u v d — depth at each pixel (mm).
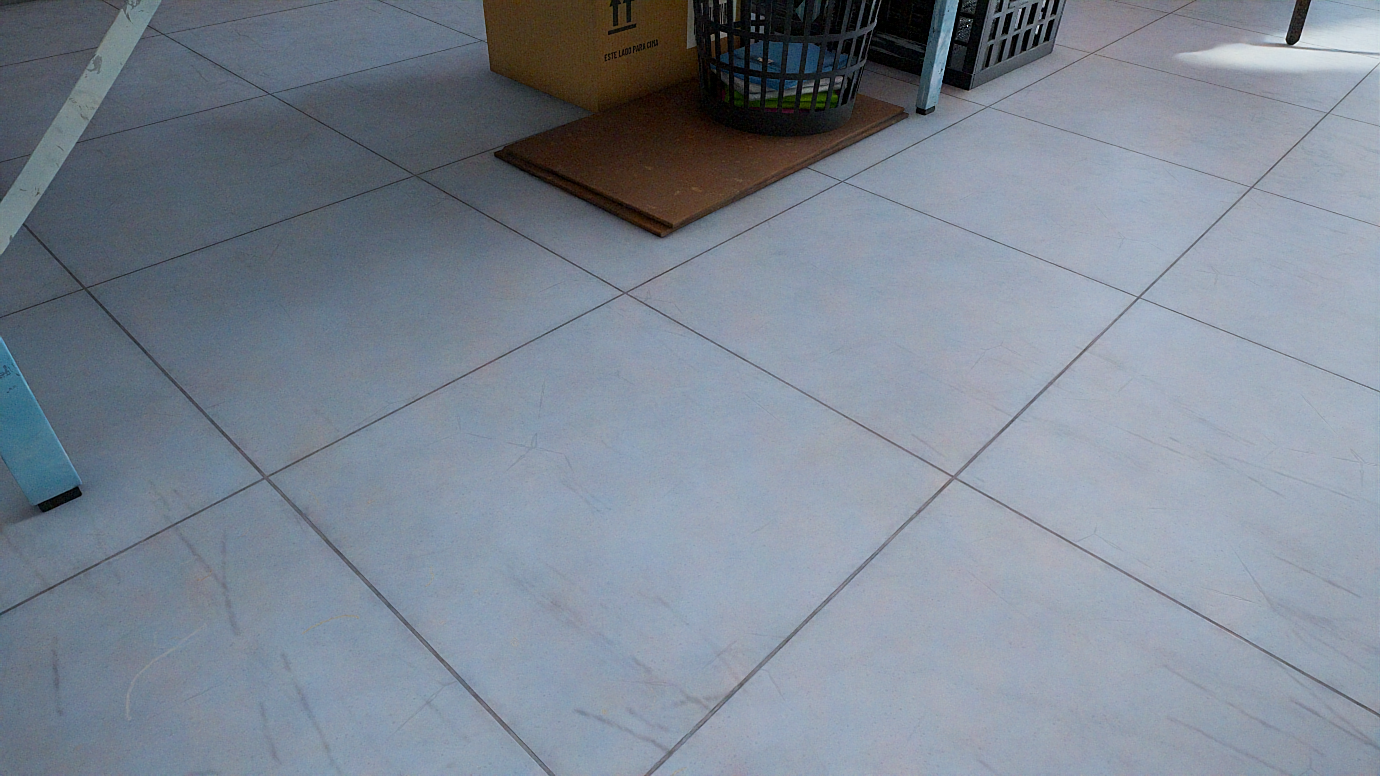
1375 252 1203
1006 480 829
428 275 1084
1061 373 964
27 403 710
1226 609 718
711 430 873
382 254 1120
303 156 1342
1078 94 1656
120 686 634
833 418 893
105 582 706
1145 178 1370
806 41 1308
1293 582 742
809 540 763
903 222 1231
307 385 909
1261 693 657
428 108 1507
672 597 711
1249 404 931
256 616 685
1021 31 1698
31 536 741
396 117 1472
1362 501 821
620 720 625
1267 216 1279
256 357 944
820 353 980
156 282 1054
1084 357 989
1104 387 947
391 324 1000
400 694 636
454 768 594
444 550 742
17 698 624
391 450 837
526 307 1035
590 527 767
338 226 1174
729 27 1326
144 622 677
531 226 1190
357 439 847
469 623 686
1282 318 1065
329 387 908
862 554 753
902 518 787
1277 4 2211
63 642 661
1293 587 738
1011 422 896
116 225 1159
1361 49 1935
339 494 789
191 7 1920
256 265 1091
